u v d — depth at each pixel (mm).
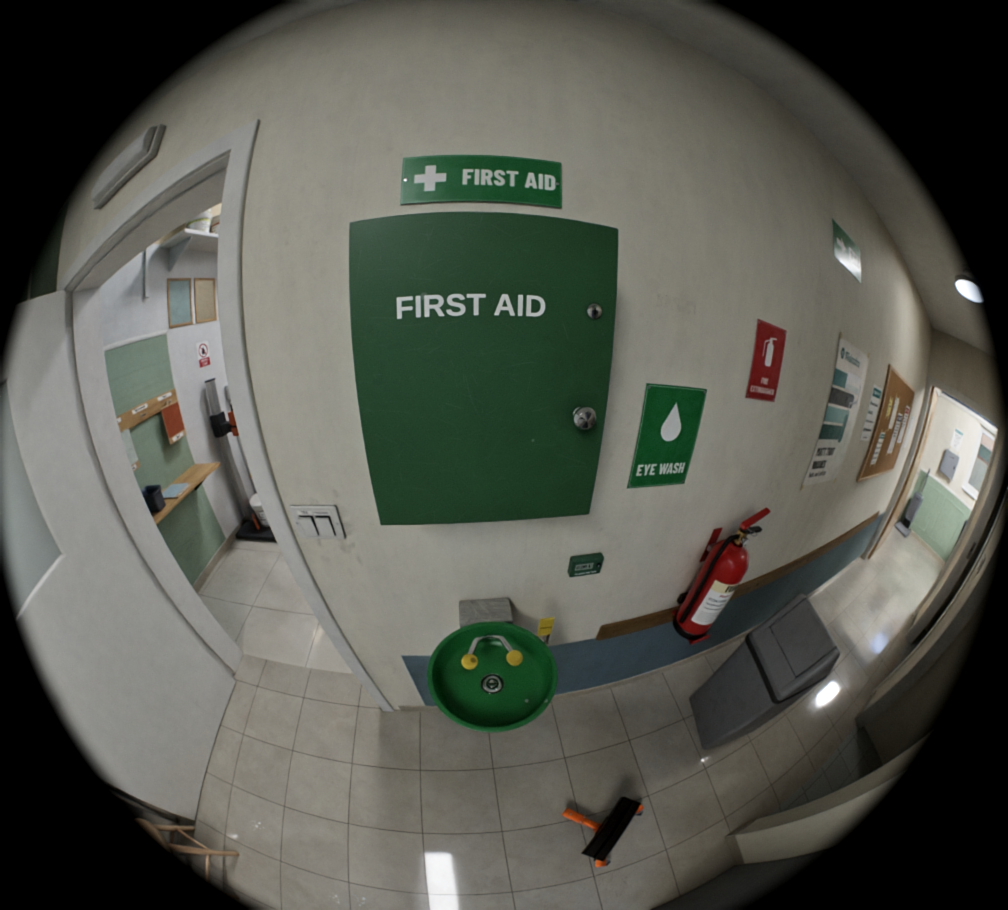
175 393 1416
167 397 1332
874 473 975
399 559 720
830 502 957
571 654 1038
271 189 318
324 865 323
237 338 429
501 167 374
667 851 415
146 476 1151
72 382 295
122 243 232
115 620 413
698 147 340
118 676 309
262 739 816
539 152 366
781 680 612
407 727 1100
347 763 859
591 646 1030
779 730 763
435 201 394
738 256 468
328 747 909
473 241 322
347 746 942
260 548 2115
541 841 592
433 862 477
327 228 388
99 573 396
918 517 1502
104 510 478
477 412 425
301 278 421
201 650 877
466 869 460
